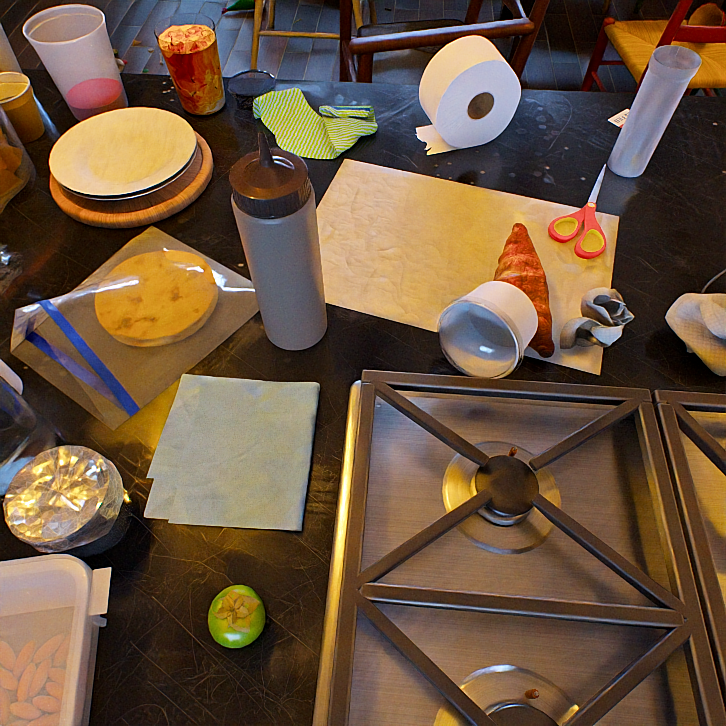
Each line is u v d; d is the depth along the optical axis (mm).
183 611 474
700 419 567
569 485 529
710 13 1875
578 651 451
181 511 520
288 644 459
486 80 742
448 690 399
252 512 519
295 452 545
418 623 464
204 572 491
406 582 482
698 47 1931
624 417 529
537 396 540
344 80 2142
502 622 463
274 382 593
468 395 583
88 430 570
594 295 561
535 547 497
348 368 610
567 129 849
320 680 440
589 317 592
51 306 561
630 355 617
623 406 527
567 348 611
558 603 431
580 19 2898
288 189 449
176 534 510
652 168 796
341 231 729
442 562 491
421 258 701
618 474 535
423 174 793
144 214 724
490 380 544
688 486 482
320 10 2974
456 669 445
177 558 498
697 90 2446
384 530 507
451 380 544
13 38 2835
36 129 835
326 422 573
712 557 450
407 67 1788
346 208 754
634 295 665
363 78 1600
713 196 762
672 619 424
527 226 731
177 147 766
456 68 730
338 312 654
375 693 436
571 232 724
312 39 2805
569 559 491
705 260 696
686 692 435
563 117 867
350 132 822
